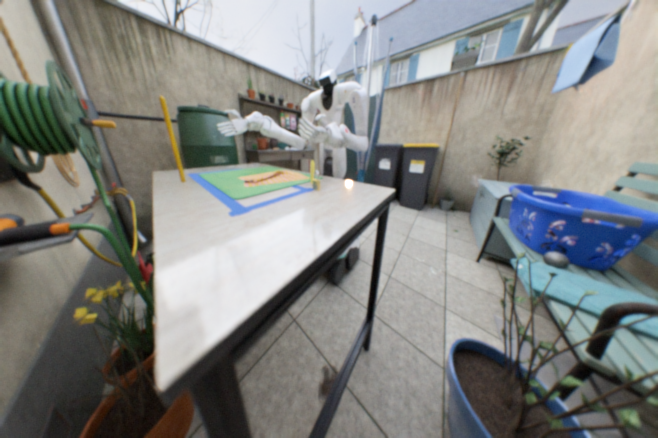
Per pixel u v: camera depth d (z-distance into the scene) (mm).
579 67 923
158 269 198
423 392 682
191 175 783
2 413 363
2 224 418
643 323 495
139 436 451
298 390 682
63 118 504
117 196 1397
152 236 1711
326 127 706
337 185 630
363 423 603
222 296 164
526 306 1060
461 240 1801
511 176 2181
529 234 918
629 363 419
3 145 470
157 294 165
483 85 2191
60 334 552
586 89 1438
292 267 205
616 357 431
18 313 450
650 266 784
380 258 640
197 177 739
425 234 1914
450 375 528
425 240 1791
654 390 292
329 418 470
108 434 453
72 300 647
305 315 983
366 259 1477
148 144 1568
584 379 449
